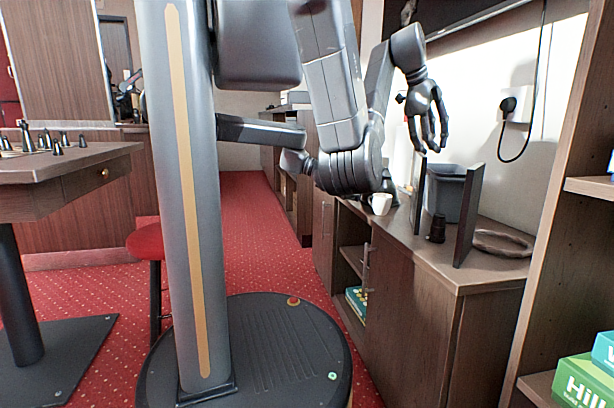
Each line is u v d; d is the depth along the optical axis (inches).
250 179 178.30
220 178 180.33
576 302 20.48
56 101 64.90
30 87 63.20
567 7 27.96
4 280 39.83
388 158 62.96
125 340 49.20
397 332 32.15
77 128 65.48
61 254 71.19
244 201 131.42
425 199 40.15
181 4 18.97
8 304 40.64
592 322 21.43
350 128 18.75
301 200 81.07
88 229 71.12
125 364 44.44
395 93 58.99
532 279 19.45
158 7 18.60
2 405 37.42
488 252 27.58
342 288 56.64
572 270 19.57
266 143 36.08
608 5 15.13
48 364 43.65
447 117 33.40
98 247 72.66
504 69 34.81
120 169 48.08
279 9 20.10
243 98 195.12
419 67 29.91
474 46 39.02
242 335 34.48
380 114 24.52
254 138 35.07
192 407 25.87
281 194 125.17
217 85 26.90
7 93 148.26
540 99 30.84
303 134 37.55
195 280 23.78
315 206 65.55
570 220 18.38
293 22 17.21
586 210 18.46
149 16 18.63
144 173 106.82
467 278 23.02
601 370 17.93
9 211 27.41
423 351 27.53
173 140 20.75
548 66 29.90
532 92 30.86
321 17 16.39
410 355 29.77
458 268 24.36
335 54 17.03
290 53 21.66
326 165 20.43
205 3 20.19
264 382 28.31
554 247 18.67
